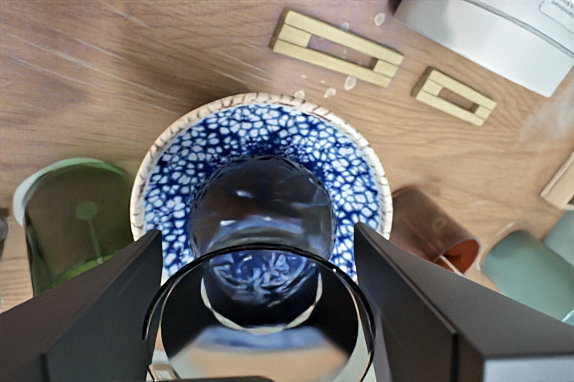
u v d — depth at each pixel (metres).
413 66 0.381
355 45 0.328
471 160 0.515
